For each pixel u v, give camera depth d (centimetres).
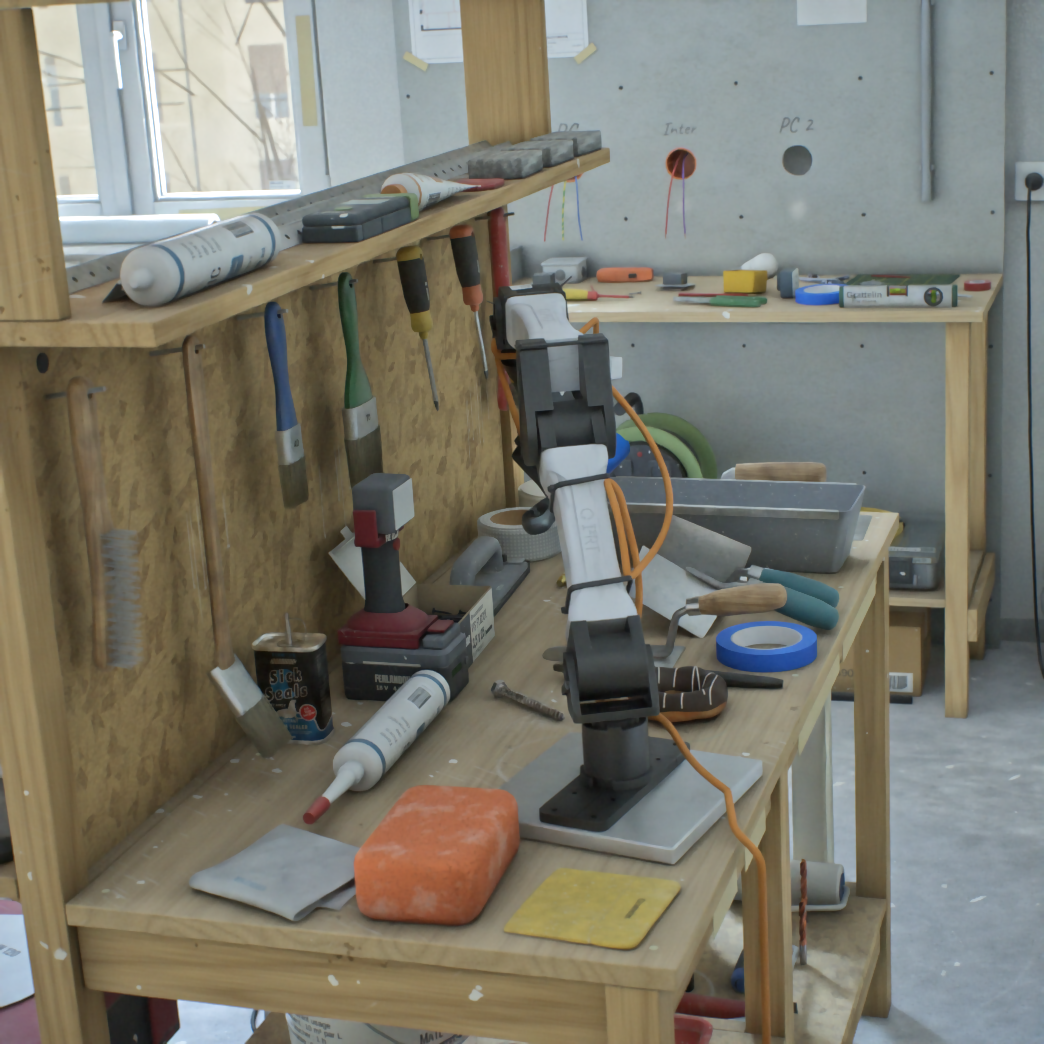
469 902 161.8
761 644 224.7
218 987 169.8
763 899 173.6
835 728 401.2
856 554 255.8
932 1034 286.6
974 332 414.3
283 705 202.8
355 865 163.7
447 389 262.1
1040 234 417.4
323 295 222.8
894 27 408.4
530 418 192.5
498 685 212.8
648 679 180.9
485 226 274.4
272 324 199.9
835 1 410.5
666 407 447.9
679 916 162.1
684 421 431.4
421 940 160.7
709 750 195.6
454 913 161.6
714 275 435.5
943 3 404.0
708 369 442.2
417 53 442.3
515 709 209.6
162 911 168.6
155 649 188.2
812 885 281.2
